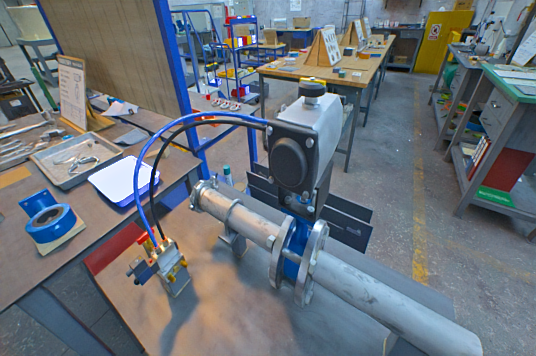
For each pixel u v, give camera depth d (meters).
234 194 0.831
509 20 2.897
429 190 1.990
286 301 0.521
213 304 0.521
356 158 2.446
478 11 4.363
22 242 0.603
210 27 6.751
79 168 0.882
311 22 6.715
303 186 0.276
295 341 0.458
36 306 0.538
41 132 1.183
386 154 2.492
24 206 0.628
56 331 0.590
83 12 1.043
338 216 0.876
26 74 6.757
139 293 0.547
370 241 1.580
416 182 2.085
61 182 0.754
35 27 5.004
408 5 5.267
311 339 0.460
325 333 0.467
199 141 1.029
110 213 0.681
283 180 0.279
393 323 0.352
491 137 1.481
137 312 0.512
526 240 1.543
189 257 0.623
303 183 0.274
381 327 0.473
